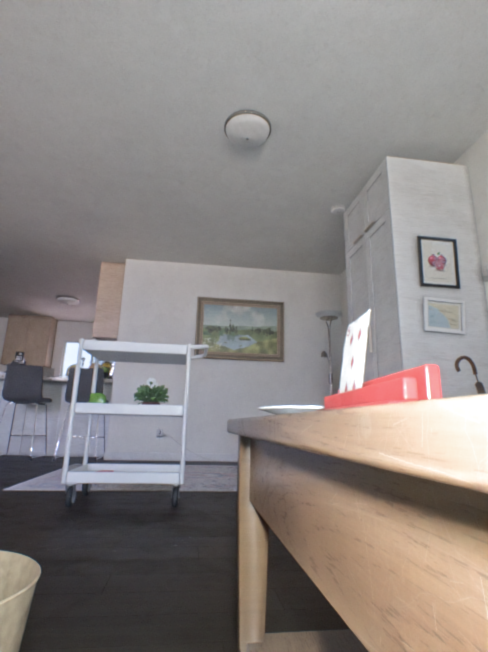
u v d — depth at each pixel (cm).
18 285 610.2
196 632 81.0
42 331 779.1
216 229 420.1
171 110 260.7
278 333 499.2
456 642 13.2
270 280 521.2
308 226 409.1
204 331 487.8
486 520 12.3
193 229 421.2
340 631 57.2
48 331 780.7
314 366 500.6
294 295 520.7
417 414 11.0
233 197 359.9
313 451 20.2
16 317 778.8
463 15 195.2
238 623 55.6
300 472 32.7
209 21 201.8
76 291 632.5
